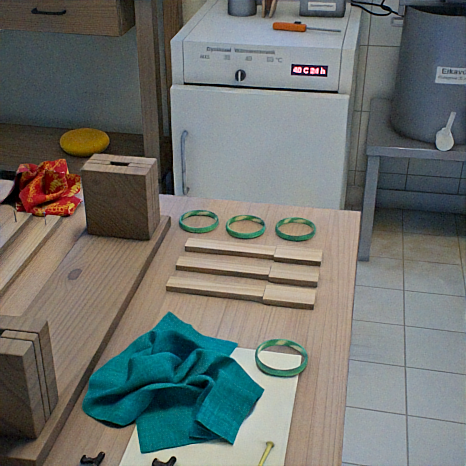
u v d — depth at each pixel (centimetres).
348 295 103.1
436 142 238.3
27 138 304.0
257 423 81.5
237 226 120.1
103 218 112.0
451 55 229.7
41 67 304.9
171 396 84.0
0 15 251.4
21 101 314.4
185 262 108.9
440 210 300.0
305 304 100.0
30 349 73.6
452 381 213.3
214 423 79.6
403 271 262.7
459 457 189.1
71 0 243.9
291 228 119.5
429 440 193.9
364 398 207.1
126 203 109.9
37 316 96.0
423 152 240.9
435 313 241.2
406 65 241.4
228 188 245.2
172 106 234.8
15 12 249.8
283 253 110.9
